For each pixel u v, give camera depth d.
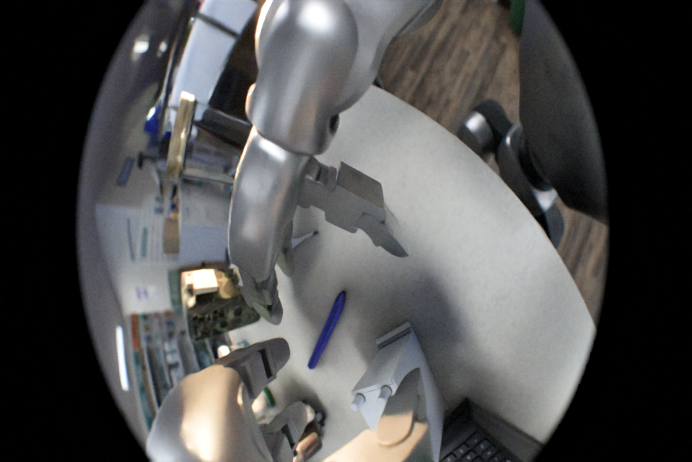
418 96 0.963
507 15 0.483
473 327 0.121
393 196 0.171
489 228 0.119
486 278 0.119
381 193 0.115
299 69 0.051
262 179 0.079
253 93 0.061
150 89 2.938
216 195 2.040
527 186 0.173
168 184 2.598
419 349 0.143
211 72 0.479
